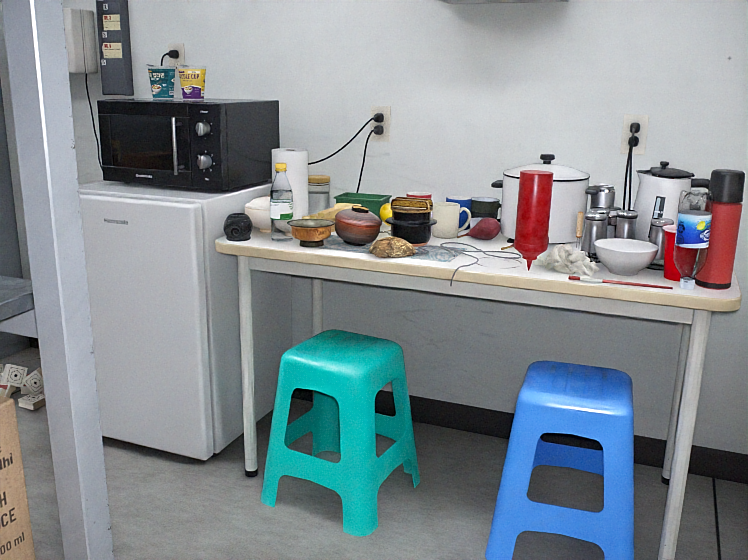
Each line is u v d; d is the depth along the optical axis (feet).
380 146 8.071
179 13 8.604
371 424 6.512
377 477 6.644
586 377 6.236
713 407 7.411
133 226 7.101
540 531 6.013
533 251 5.716
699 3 6.586
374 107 7.970
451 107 7.670
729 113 6.713
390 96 7.889
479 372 8.287
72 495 2.669
